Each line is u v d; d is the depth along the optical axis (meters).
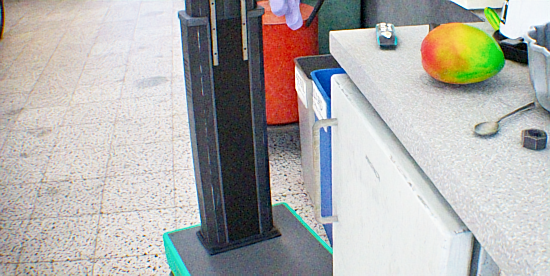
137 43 4.277
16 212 2.186
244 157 1.593
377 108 0.928
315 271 1.573
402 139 0.830
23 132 2.877
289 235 1.725
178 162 2.637
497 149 0.727
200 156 1.546
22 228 2.087
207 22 1.422
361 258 1.089
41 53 4.112
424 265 0.772
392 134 0.941
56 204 2.267
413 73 0.969
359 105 1.044
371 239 1.011
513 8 1.024
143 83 3.530
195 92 1.481
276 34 2.478
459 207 0.664
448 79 0.890
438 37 0.885
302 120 2.338
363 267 1.081
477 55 0.871
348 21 3.051
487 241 0.602
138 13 5.096
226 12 1.442
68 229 2.112
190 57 1.449
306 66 2.374
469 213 0.640
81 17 5.045
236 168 1.591
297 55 2.545
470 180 0.659
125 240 2.077
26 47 4.265
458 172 0.676
